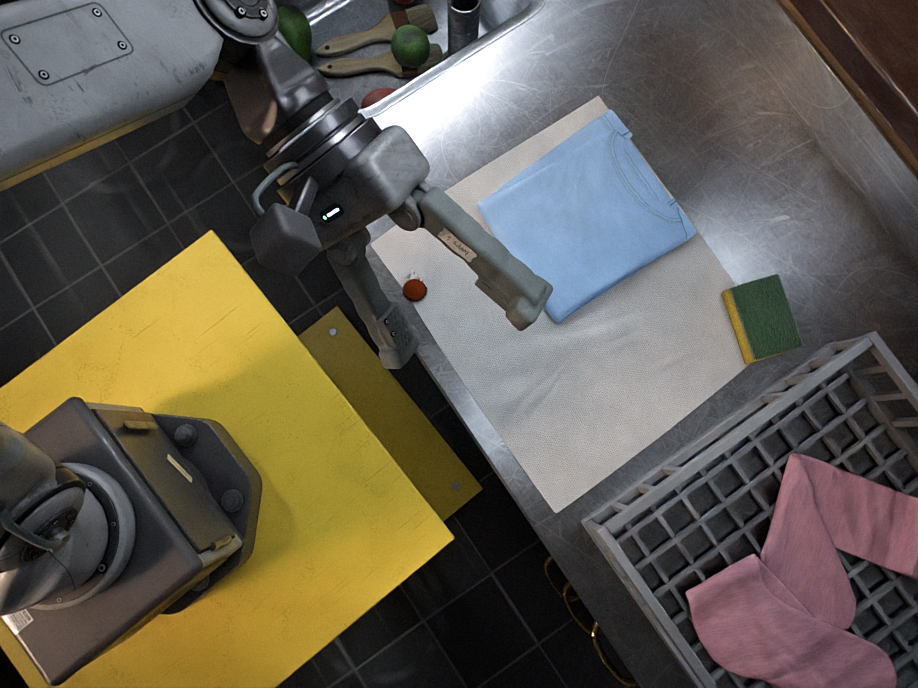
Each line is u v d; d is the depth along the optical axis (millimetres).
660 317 877
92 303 1791
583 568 837
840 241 892
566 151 899
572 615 1136
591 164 895
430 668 1677
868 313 880
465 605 1698
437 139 907
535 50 925
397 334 464
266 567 815
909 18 717
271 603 809
